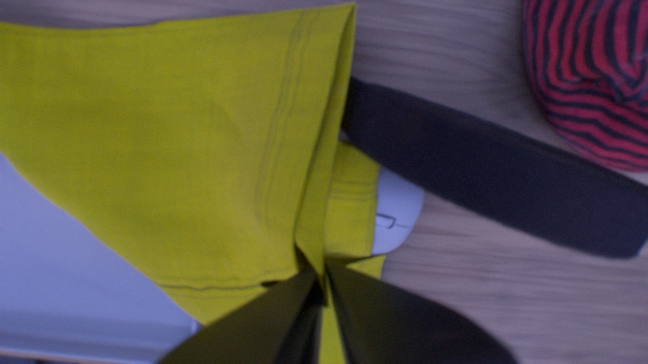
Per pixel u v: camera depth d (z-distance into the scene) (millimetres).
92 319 232
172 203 180
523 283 232
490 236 222
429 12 186
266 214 130
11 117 173
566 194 99
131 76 185
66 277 223
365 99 135
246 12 184
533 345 246
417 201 192
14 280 223
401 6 185
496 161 101
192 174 178
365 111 133
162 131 183
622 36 139
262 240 153
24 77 175
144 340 237
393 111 119
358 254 198
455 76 195
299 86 143
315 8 161
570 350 248
